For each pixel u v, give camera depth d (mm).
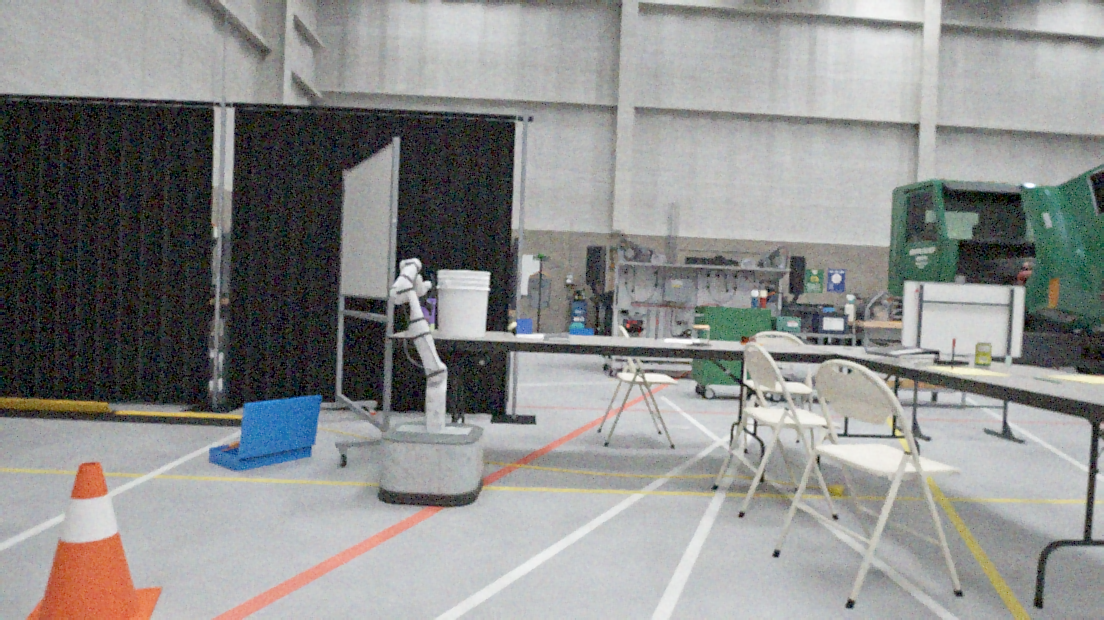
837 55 15478
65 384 5083
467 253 5206
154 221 5079
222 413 4945
